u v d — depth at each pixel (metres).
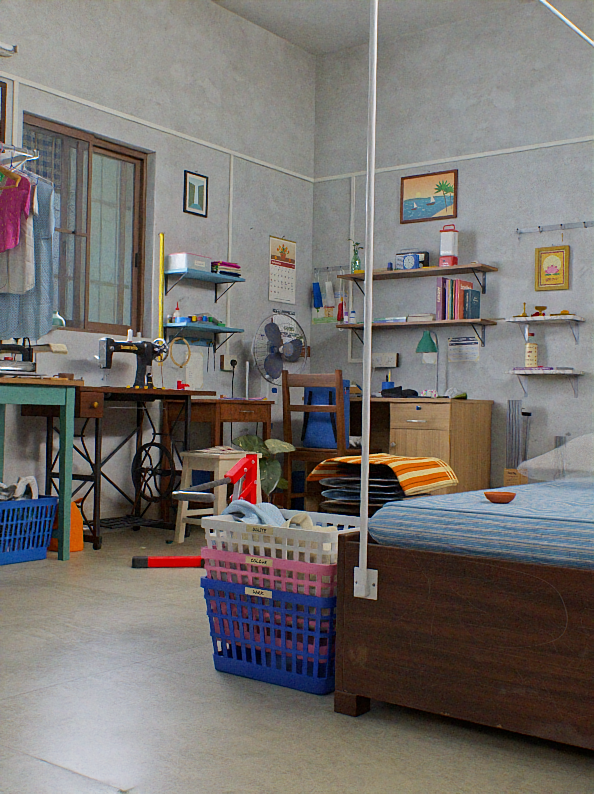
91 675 2.390
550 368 5.298
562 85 5.485
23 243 4.201
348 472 2.807
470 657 1.942
